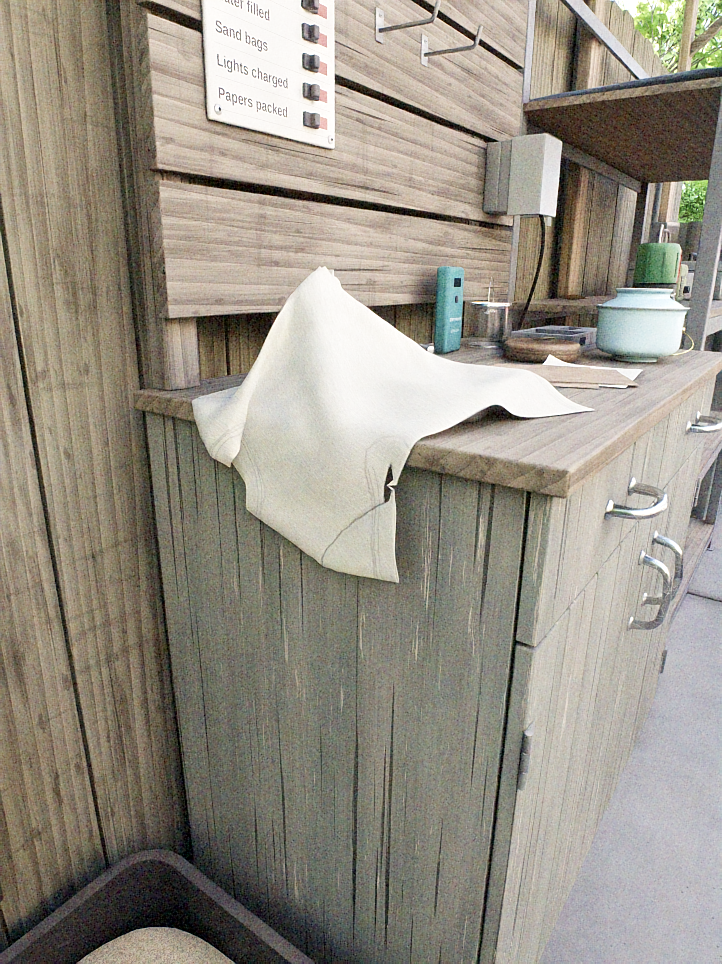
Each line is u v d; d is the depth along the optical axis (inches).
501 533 19.11
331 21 29.35
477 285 47.45
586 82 64.25
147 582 33.36
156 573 33.74
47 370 26.72
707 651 67.17
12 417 25.85
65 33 24.44
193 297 26.50
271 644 27.18
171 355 27.02
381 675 23.69
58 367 27.09
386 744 24.50
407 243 38.73
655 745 53.51
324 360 22.05
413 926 26.43
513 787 21.42
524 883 25.41
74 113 25.41
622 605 30.84
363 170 33.92
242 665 28.86
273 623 26.73
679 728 55.55
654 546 35.71
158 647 34.86
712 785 49.13
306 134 29.53
